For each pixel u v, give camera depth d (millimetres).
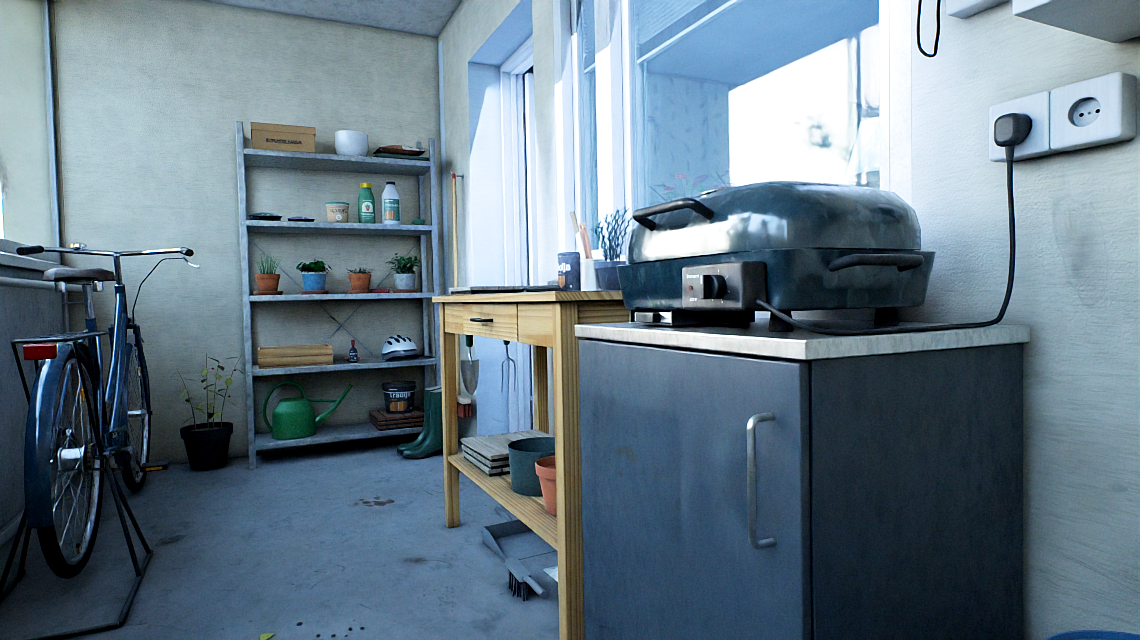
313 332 3706
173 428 3418
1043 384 961
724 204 968
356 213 3794
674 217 1078
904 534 855
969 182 1050
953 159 1073
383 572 1995
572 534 1450
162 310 3385
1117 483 882
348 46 3755
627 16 2067
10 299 2501
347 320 3785
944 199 1089
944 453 887
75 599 1856
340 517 2514
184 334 3431
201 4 3432
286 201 3631
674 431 1011
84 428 3252
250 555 2153
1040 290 961
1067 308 929
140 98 3324
